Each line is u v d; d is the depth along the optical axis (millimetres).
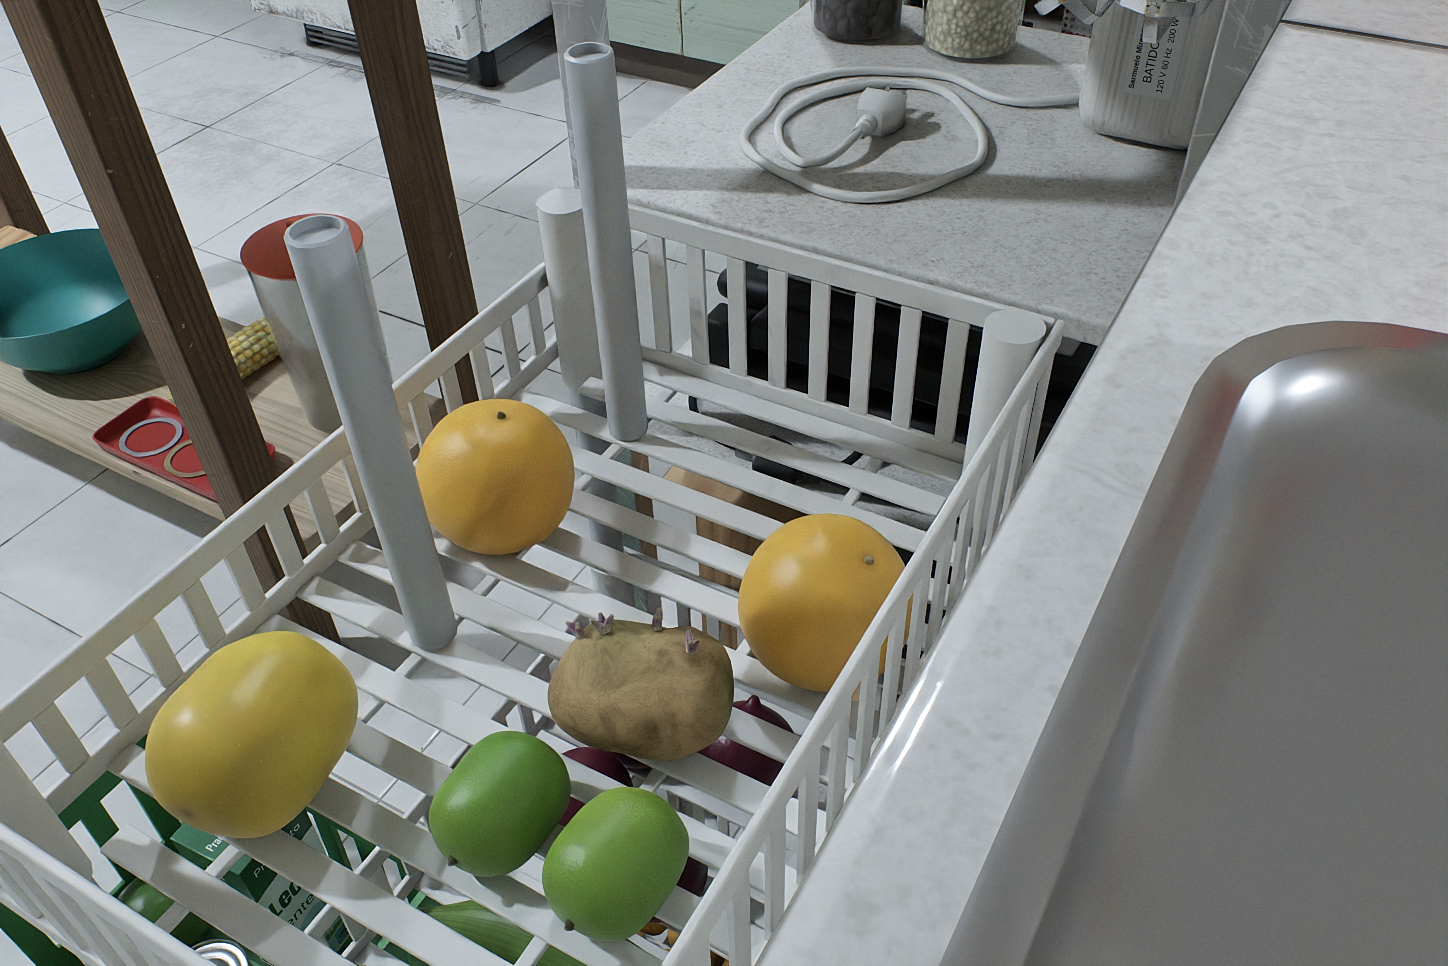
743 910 361
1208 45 658
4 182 1638
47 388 1430
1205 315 180
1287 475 148
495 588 1387
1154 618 121
